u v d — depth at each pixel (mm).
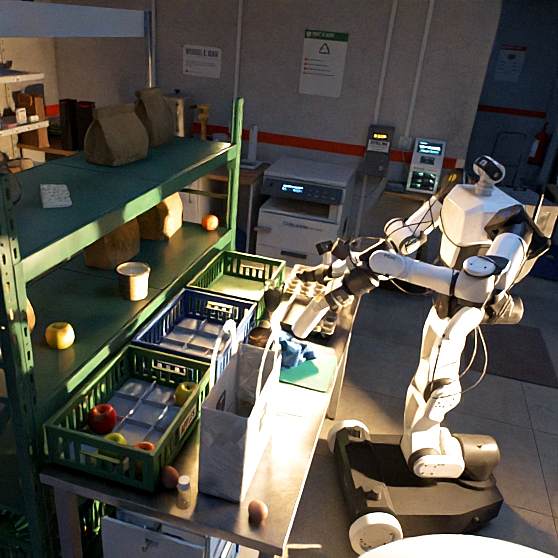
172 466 1404
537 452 2739
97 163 1883
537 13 6453
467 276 1421
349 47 3677
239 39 3839
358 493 2150
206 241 2383
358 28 3615
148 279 2003
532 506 2416
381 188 4002
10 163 3906
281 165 3780
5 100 3803
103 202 1532
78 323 1688
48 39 4180
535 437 2842
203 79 4041
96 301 1823
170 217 2343
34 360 1497
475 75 3537
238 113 2317
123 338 1684
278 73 3874
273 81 3906
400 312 3981
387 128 3719
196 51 3971
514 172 7228
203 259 2249
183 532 1408
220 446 1253
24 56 3971
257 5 3730
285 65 3839
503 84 6849
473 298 1436
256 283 2385
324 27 3670
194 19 3884
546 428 2916
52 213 1419
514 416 2986
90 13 1921
